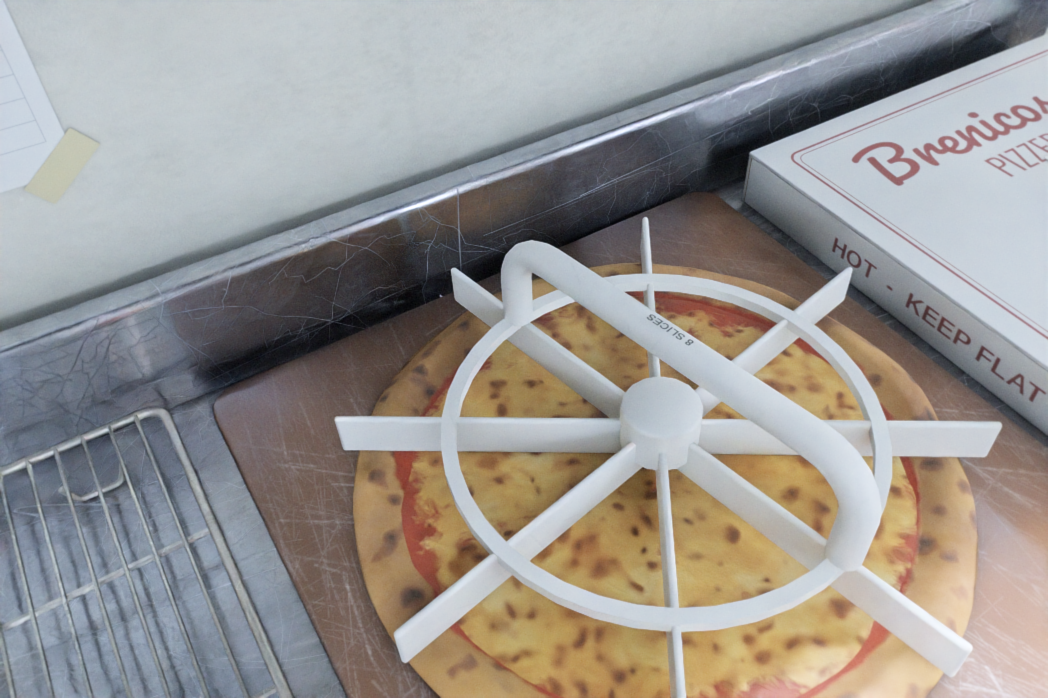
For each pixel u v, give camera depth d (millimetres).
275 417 562
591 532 487
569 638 445
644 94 689
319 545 496
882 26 732
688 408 474
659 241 670
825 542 432
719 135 698
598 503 501
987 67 769
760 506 455
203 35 492
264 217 583
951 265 593
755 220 705
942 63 792
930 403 553
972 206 636
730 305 607
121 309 524
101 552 513
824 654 436
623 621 410
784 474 510
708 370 423
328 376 585
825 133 707
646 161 674
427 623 420
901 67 765
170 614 484
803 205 661
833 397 550
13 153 478
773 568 469
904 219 629
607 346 586
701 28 677
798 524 440
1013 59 777
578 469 518
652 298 557
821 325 577
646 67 673
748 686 426
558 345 532
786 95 710
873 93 767
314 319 602
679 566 471
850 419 537
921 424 480
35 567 507
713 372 421
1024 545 482
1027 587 465
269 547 511
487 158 648
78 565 507
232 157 545
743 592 460
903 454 497
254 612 460
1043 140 690
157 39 481
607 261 656
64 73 467
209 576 499
